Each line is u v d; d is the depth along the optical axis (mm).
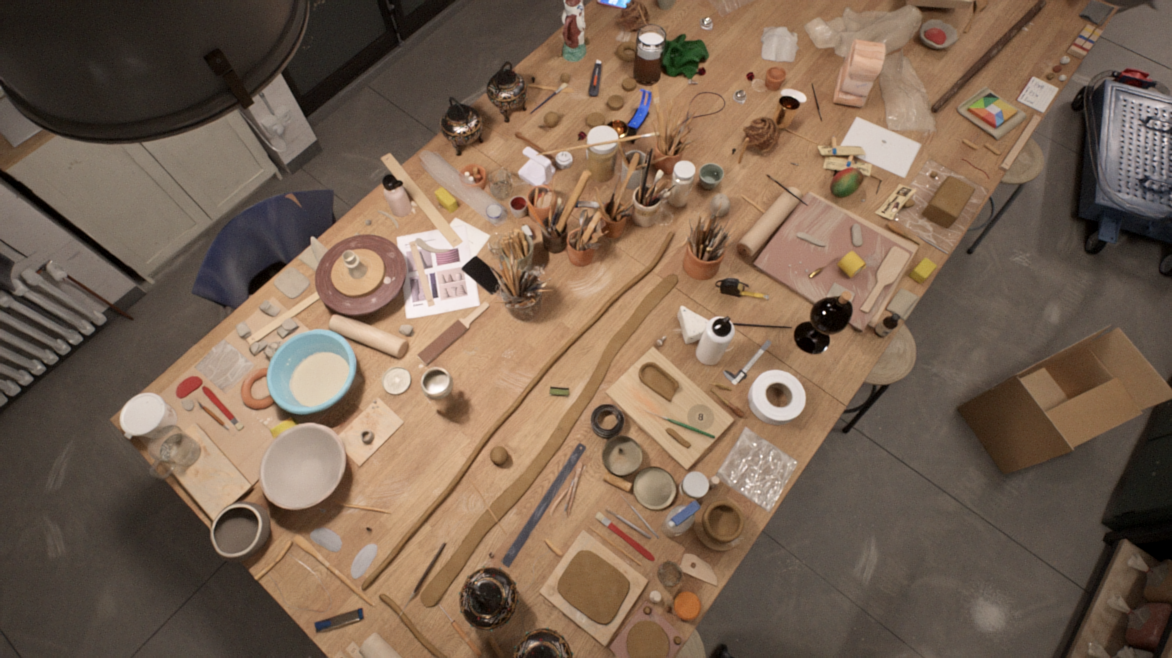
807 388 1985
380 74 3606
